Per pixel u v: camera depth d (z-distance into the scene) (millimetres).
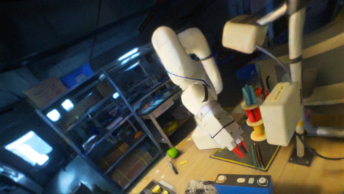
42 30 3265
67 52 4608
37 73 4585
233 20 295
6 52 2773
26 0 2641
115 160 2148
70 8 3181
